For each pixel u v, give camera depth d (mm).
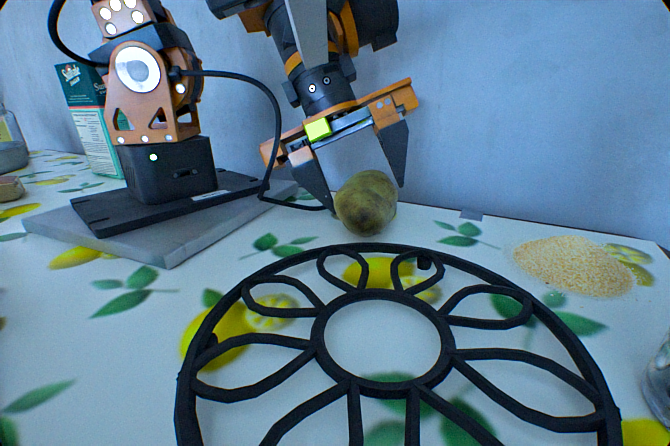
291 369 127
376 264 228
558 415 118
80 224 275
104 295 198
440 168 375
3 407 123
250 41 439
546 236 264
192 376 125
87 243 256
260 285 206
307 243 262
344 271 220
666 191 277
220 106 516
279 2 265
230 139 533
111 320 176
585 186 308
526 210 344
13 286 209
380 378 137
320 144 306
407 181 402
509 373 137
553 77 288
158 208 284
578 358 129
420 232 278
